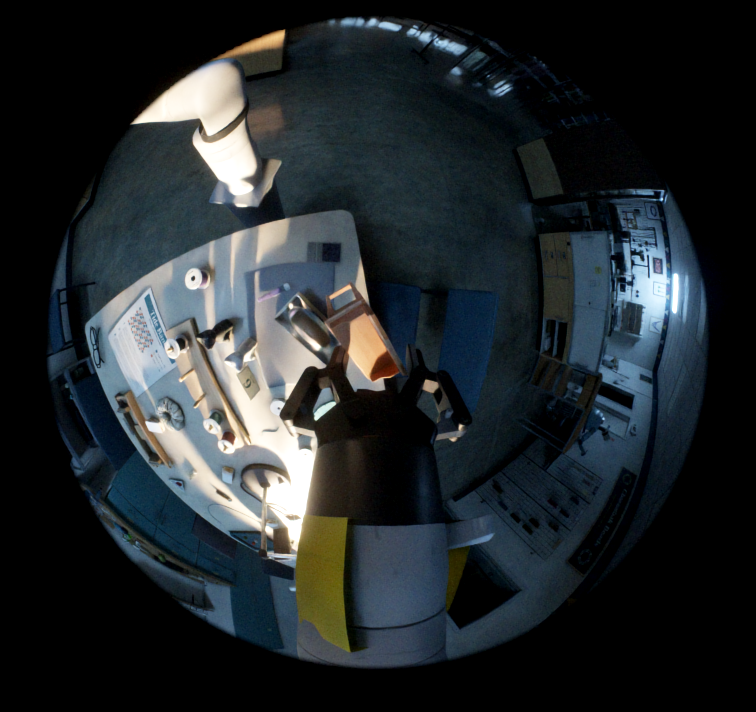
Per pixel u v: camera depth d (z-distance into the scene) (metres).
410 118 0.895
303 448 0.491
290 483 0.496
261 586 0.825
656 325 1.912
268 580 1.025
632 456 1.094
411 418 0.128
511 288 1.638
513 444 2.651
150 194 0.444
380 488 0.067
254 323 0.381
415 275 1.274
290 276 0.385
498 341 1.730
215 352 0.363
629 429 1.606
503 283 1.582
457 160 1.127
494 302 0.499
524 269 1.662
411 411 0.133
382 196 1.059
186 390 0.347
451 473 2.119
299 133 0.736
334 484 0.071
